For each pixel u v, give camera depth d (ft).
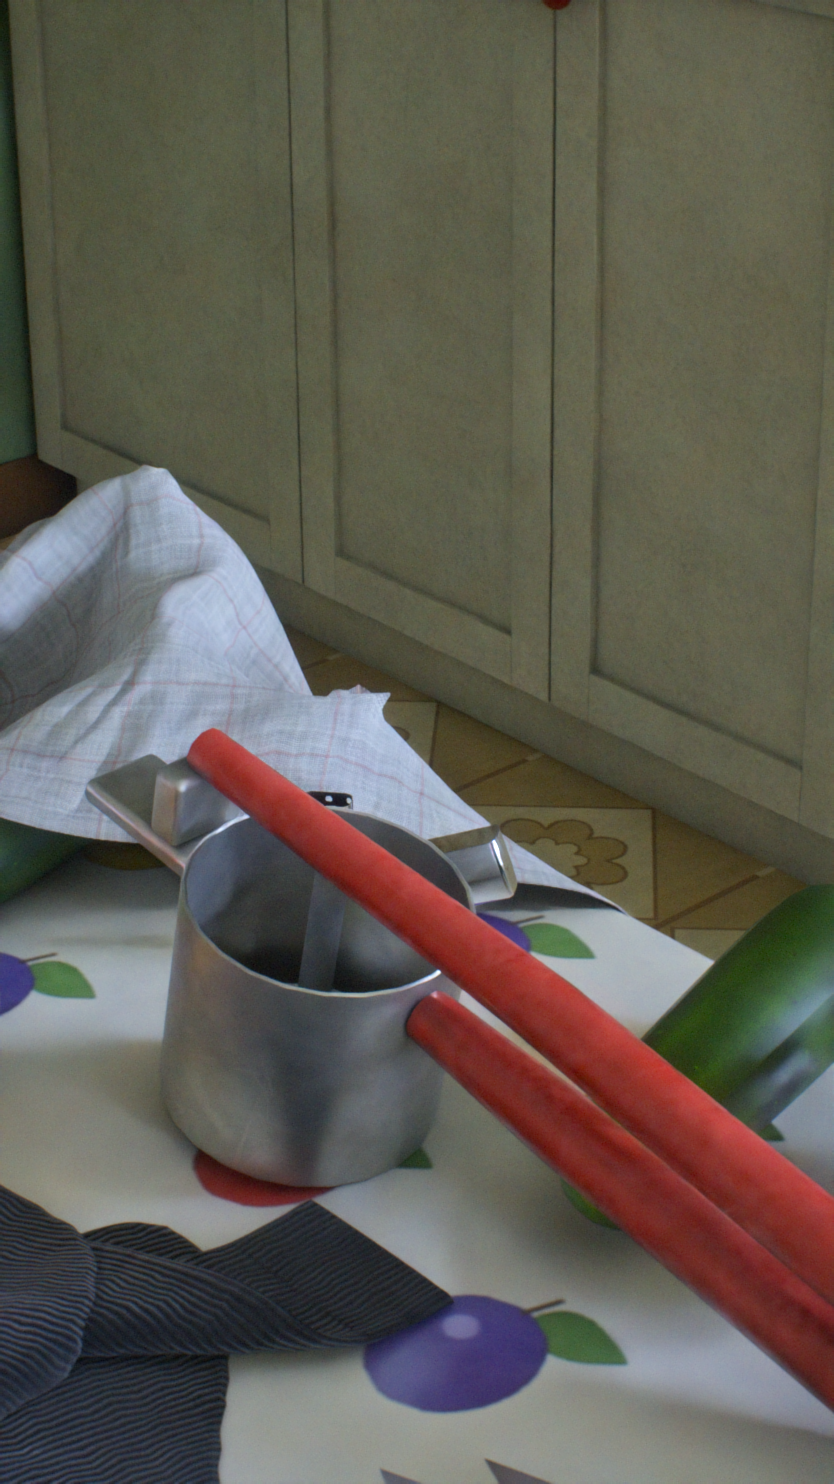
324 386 8.777
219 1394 2.309
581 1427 2.282
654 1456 2.248
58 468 10.397
